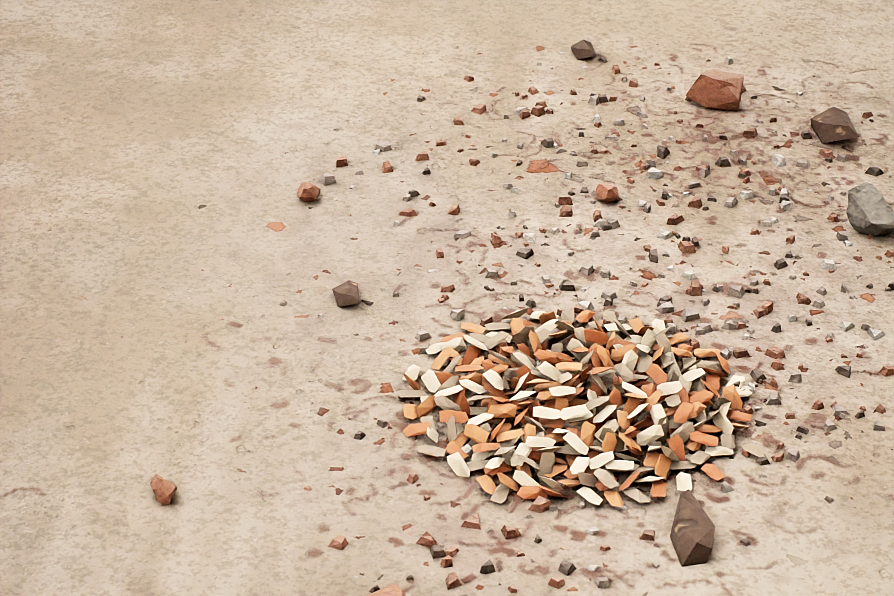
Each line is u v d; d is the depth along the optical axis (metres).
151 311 0.872
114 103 1.023
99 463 0.787
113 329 0.861
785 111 1.024
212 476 0.782
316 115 1.015
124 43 1.076
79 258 0.906
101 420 0.809
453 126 1.008
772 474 0.787
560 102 1.030
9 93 1.030
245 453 0.793
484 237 0.925
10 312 0.870
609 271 0.899
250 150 0.986
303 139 0.996
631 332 0.864
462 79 1.049
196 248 0.914
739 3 1.126
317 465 0.788
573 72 1.057
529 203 0.949
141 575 0.735
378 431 0.806
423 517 0.763
